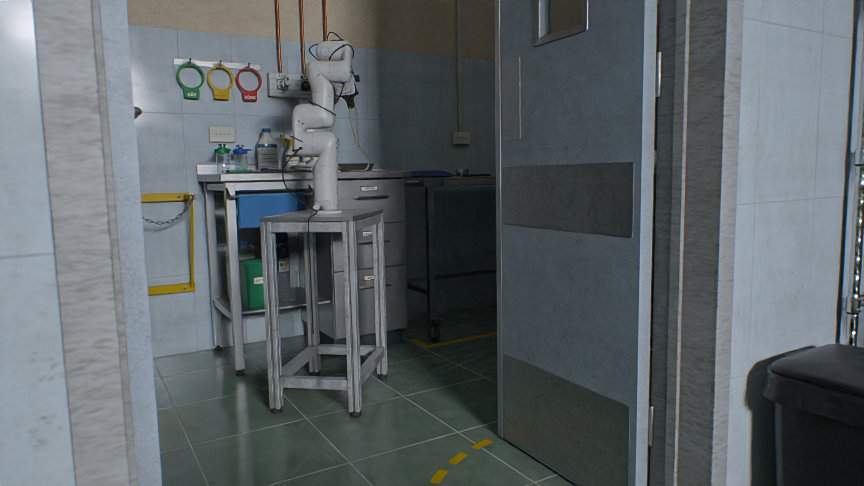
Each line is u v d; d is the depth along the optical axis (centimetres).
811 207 148.8
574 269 162.3
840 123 152.4
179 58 291.8
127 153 85.1
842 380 123.3
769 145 137.4
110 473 72.0
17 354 67.1
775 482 151.3
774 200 140.3
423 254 371.7
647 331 145.5
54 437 69.6
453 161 377.1
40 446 69.0
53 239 67.1
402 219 302.1
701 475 137.6
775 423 137.1
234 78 305.6
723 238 129.9
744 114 131.6
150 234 291.9
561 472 173.2
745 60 130.1
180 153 295.7
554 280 169.9
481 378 258.6
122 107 84.3
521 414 188.3
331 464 184.3
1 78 64.2
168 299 298.7
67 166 67.1
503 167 187.3
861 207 152.3
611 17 144.4
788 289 146.7
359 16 337.2
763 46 133.0
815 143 147.3
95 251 69.2
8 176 65.3
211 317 310.0
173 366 283.5
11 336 66.7
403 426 211.0
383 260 256.4
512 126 181.8
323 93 228.4
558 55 161.8
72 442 69.7
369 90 344.0
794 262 147.0
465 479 173.6
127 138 85.0
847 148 155.2
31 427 68.4
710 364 133.4
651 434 148.5
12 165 65.4
